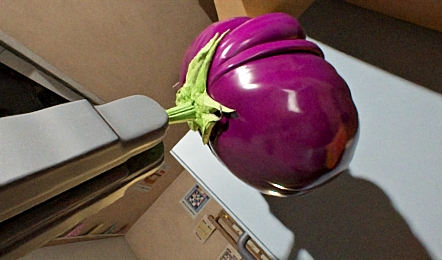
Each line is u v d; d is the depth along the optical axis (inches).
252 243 85.85
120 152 3.11
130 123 3.43
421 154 8.47
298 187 3.81
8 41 31.83
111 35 43.16
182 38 57.17
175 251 93.11
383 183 8.34
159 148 4.39
